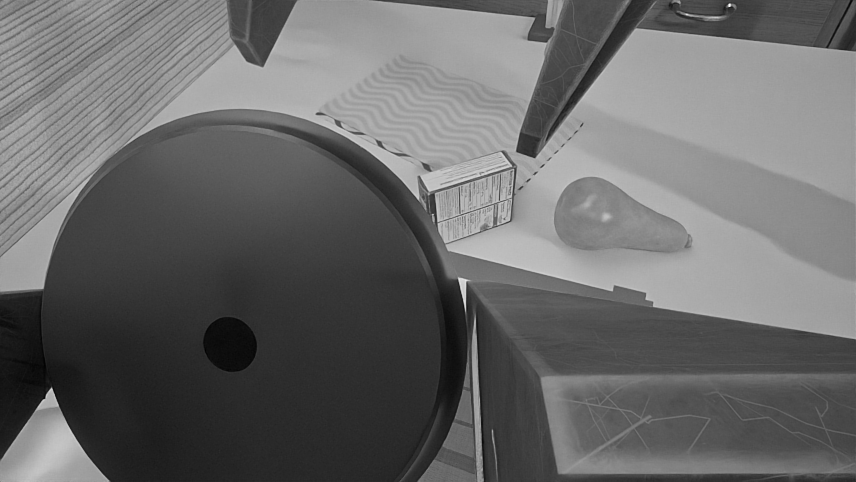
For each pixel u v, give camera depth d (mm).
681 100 653
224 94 732
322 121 676
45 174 587
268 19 139
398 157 620
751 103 640
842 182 546
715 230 517
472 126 645
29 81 550
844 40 964
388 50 778
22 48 537
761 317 452
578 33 112
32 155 570
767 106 634
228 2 132
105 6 610
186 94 739
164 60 704
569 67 114
